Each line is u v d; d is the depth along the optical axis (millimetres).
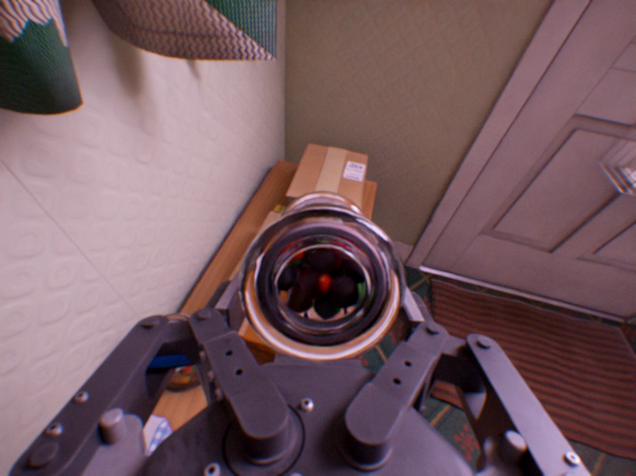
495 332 1033
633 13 537
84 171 281
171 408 399
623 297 1059
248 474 65
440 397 858
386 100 752
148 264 411
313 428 76
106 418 74
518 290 1174
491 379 95
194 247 526
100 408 77
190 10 183
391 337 983
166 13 182
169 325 111
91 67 262
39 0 144
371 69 707
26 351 269
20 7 140
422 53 658
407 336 127
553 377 948
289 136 899
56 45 162
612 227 865
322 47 698
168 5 179
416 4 599
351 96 765
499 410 88
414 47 654
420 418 82
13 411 271
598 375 970
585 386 940
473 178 838
